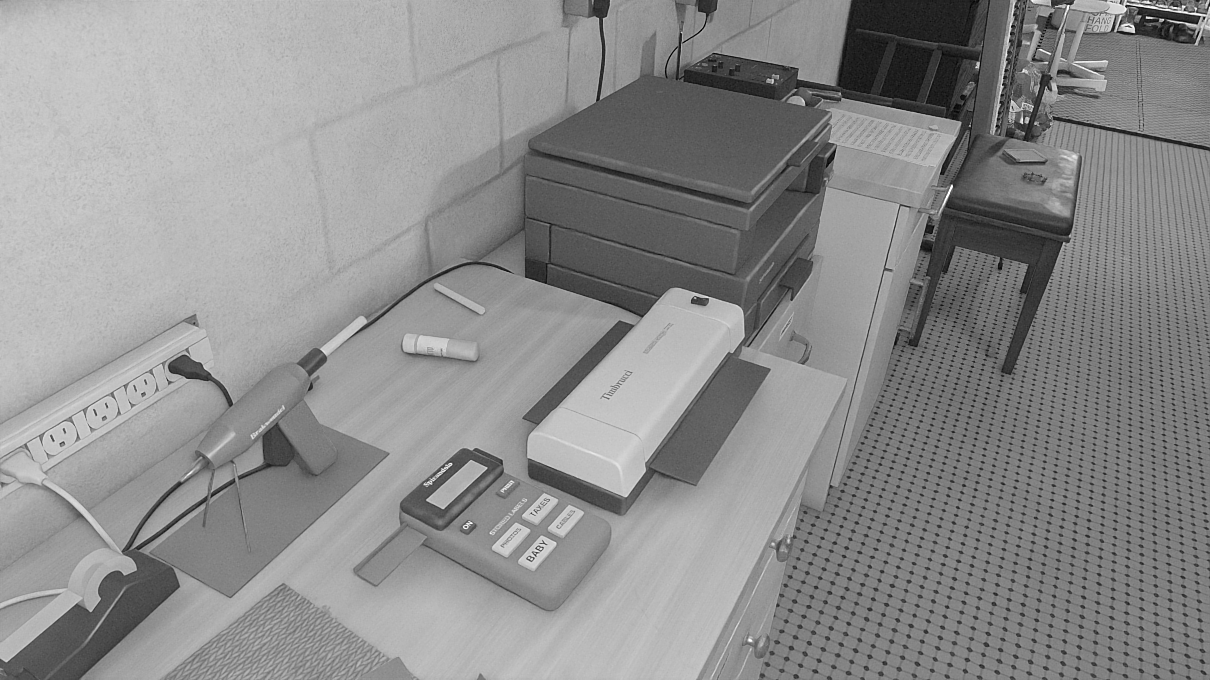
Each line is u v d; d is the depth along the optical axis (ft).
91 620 2.305
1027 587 5.772
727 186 3.638
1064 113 14.329
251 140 3.117
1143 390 7.764
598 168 3.924
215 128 2.961
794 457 3.186
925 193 4.922
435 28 3.854
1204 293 9.368
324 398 3.362
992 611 5.592
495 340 3.752
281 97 3.183
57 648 2.249
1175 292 9.357
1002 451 6.964
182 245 2.982
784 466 3.142
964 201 7.287
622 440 2.863
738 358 3.535
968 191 7.367
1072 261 9.872
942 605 5.620
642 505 2.946
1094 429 7.253
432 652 2.420
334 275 3.741
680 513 2.921
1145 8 20.285
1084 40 18.839
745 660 3.967
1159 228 10.758
